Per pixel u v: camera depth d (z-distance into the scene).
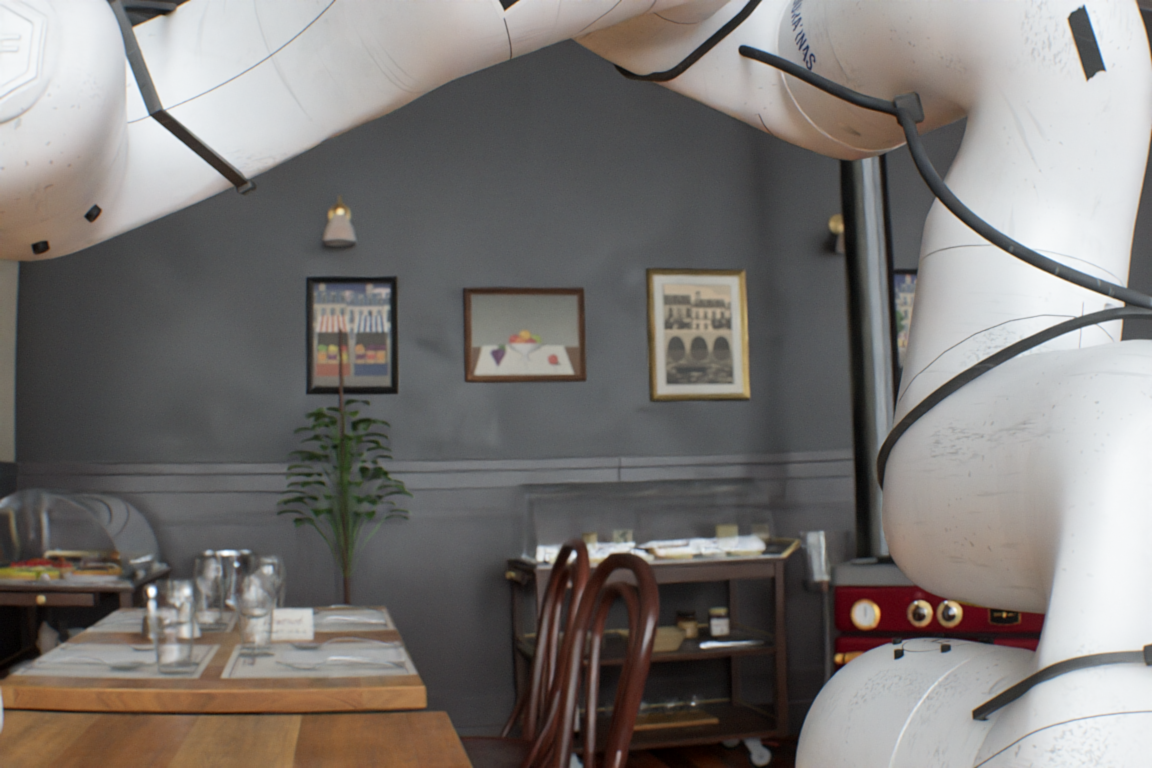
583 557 2.535
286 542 4.377
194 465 4.296
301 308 4.481
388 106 0.407
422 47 0.383
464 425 4.589
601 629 2.202
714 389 4.838
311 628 2.231
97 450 4.232
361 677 1.774
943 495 0.415
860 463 4.185
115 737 1.267
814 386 4.955
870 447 4.162
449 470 4.532
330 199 4.549
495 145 4.731
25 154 0.297
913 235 5.142
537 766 2.223
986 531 0.395
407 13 0.377
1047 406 0.376
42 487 4.151
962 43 0.434
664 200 4.879
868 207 4.237
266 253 4.468
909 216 5.147
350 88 0.408
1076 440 0.358
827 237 5.039
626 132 4.870
